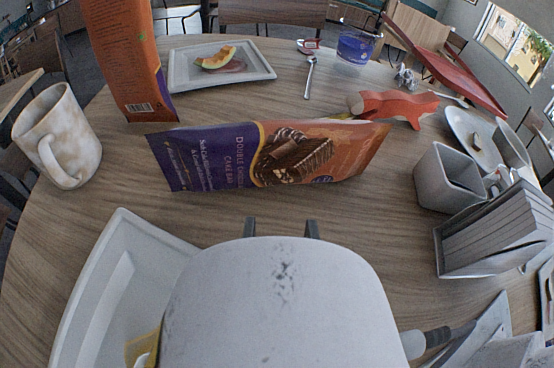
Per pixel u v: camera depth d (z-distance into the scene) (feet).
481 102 1.370
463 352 0.397
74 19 7.525
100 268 0.457
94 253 0.461
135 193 0.629
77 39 7.819
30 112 0.415
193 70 1.008
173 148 0.476
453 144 0.967
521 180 0.317
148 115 0.746
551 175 2.338
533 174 1.111
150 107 0.675
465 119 1.094
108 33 0.391
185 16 4.336
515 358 0.191
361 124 0.531
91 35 0.380
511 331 0.396
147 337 0.421
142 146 0.727
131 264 0.503
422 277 0.573
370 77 1.179
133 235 0.521
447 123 1.075
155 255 0.504
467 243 0.502
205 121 0.815
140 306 0.461
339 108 0.946
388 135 0.895
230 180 0.596
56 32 1.329
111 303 0.436
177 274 0.488
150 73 0.546
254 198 0.665
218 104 0.874
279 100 0.924
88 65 5.624
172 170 0.558
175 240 0.517
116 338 0.399
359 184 0.733
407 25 2.196
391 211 0.690
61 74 5.435
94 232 0.542
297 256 0.186
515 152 0.878
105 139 0.731
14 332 0.263
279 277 0.164
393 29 2.005
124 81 0.551
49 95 0.459
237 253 0.194
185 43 1.212
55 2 6.147
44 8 6.042
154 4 9.534
